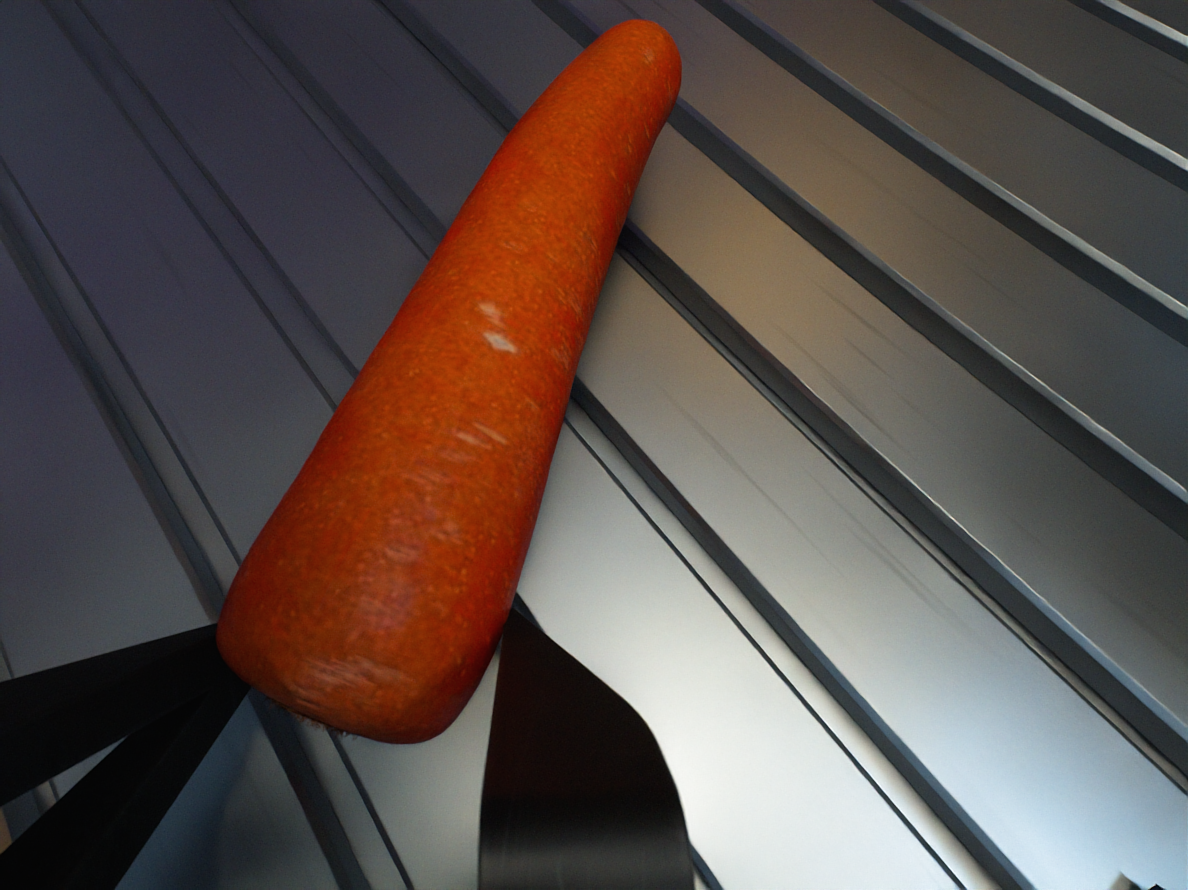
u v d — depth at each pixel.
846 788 0.136
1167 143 0.211
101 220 0.203
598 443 0.183
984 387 0.175
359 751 0.140
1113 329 0.182
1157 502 0.169
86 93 0.226
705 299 0.190
